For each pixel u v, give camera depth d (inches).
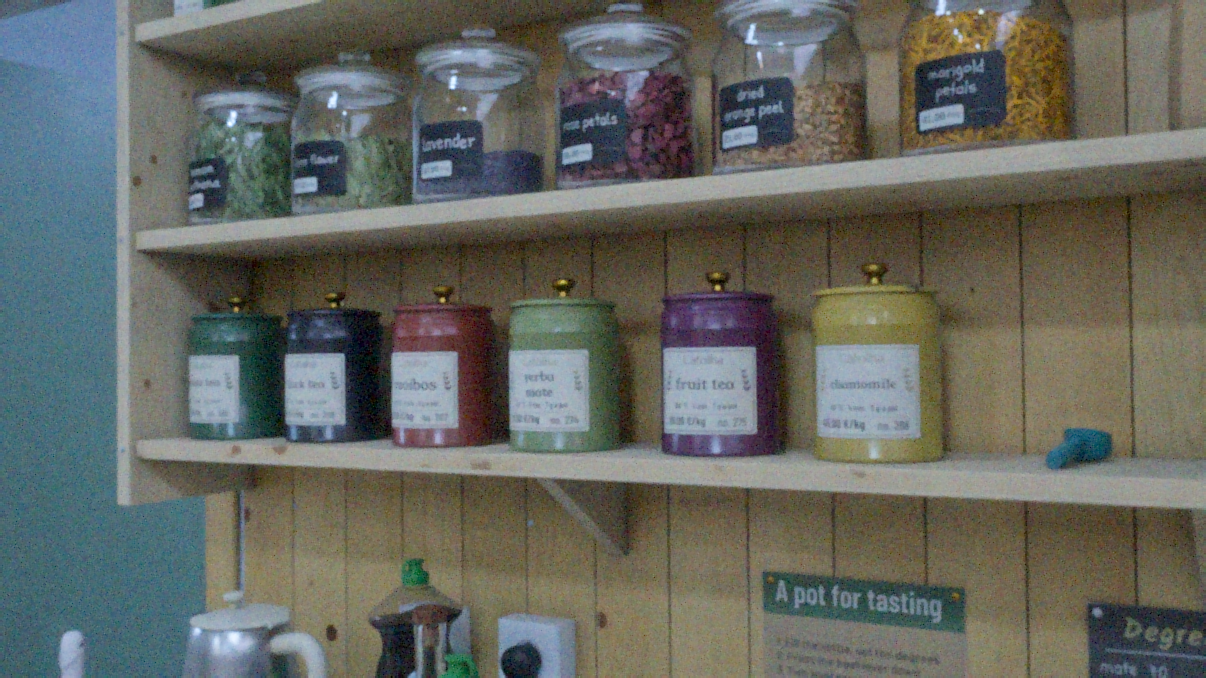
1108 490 34.44
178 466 58.27
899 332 39.53
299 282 61.18
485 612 54.94
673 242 50.24
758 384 43.06
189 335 59.04
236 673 50.15
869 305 39.67
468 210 46.31
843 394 40.06
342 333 52.84
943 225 44.48
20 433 96.31
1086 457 38.74
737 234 48.74
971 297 43.93
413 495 57.19
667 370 44.01
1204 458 39.95
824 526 46.69
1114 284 41.45
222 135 55.48
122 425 55.97
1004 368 43.29
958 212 44.21
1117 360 41.36
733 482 40.45
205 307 59.98
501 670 52.59
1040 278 42.70
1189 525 40.15
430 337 49.08
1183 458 40.12
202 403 55.81
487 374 50.32
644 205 42.38
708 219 46.72
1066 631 42.10
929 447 39.89
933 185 38.15
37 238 97.96
